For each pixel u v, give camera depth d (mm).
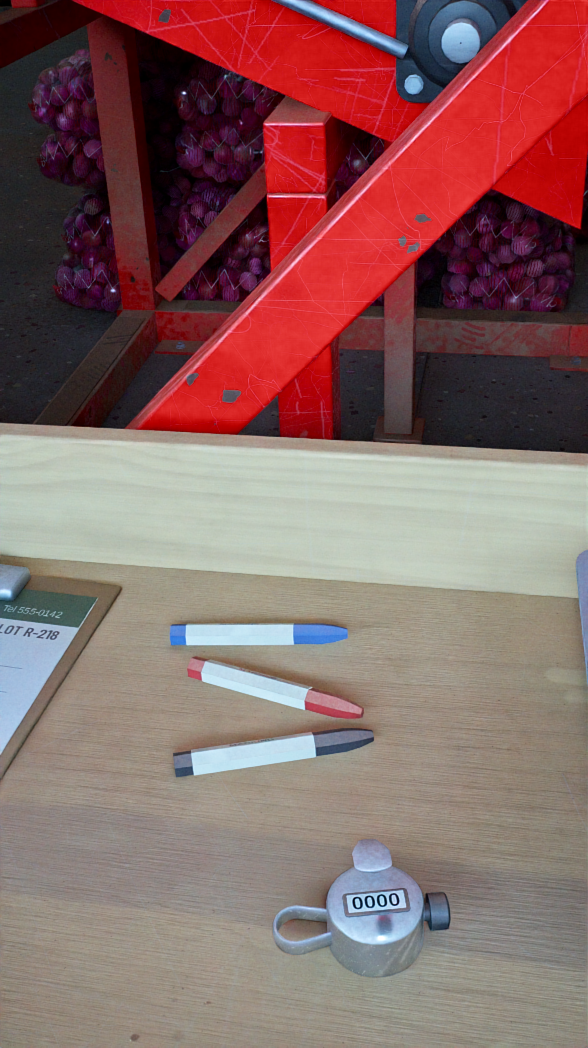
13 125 5705
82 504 764
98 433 741
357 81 1221
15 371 3159
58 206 4473
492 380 2985
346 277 756
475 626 713
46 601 745
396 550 737
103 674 688
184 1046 478
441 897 509
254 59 1228
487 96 675
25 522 781
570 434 2719
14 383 3093
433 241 732
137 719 653
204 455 724
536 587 733
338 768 613
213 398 826
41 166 3253
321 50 1210
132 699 668
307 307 773
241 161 3086
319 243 746
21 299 3627
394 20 1179
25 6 2350
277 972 507
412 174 709
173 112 3393
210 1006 494
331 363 1364
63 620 727
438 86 1197
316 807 590
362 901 501
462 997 492
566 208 1256
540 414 2812
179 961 514
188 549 768
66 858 568
